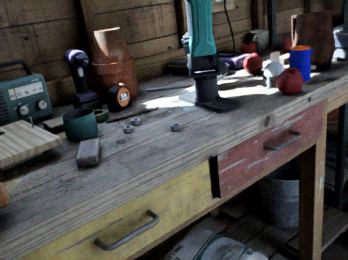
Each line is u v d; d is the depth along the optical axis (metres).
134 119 0.879
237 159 0.817
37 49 1.105
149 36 1.362
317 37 1.082
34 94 0.968
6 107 0.923
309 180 1.162
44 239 0.533
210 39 0.862
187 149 0.699
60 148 0.785
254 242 1.460
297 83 0.916
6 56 1.053
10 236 0.500
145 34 1.348
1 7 1.017
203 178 0.755
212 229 1.571
